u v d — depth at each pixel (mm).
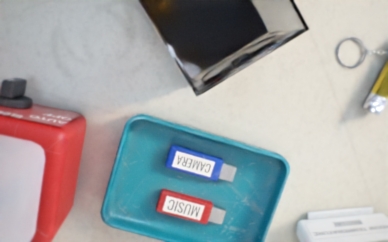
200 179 303
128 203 301
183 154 290
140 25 285
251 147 289
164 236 296
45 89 285
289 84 302
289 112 305
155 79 292
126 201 300
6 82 241
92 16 280
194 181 303
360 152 316
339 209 321
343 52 302
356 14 298
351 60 303
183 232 307
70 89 287
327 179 317
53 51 282
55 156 225
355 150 316
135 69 289
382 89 295
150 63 290
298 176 314
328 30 298
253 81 299
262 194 310
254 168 306
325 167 315
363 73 306
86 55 284
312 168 314
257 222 312
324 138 311
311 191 318
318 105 307
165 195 294
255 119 304
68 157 240
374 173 321
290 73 300
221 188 306
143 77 291
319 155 313
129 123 277
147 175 299
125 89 291
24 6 275
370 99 299
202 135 283
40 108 265
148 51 288
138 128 292
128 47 286
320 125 309
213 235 311
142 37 286
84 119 281
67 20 279
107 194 284
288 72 300
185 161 291
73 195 286
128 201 301
